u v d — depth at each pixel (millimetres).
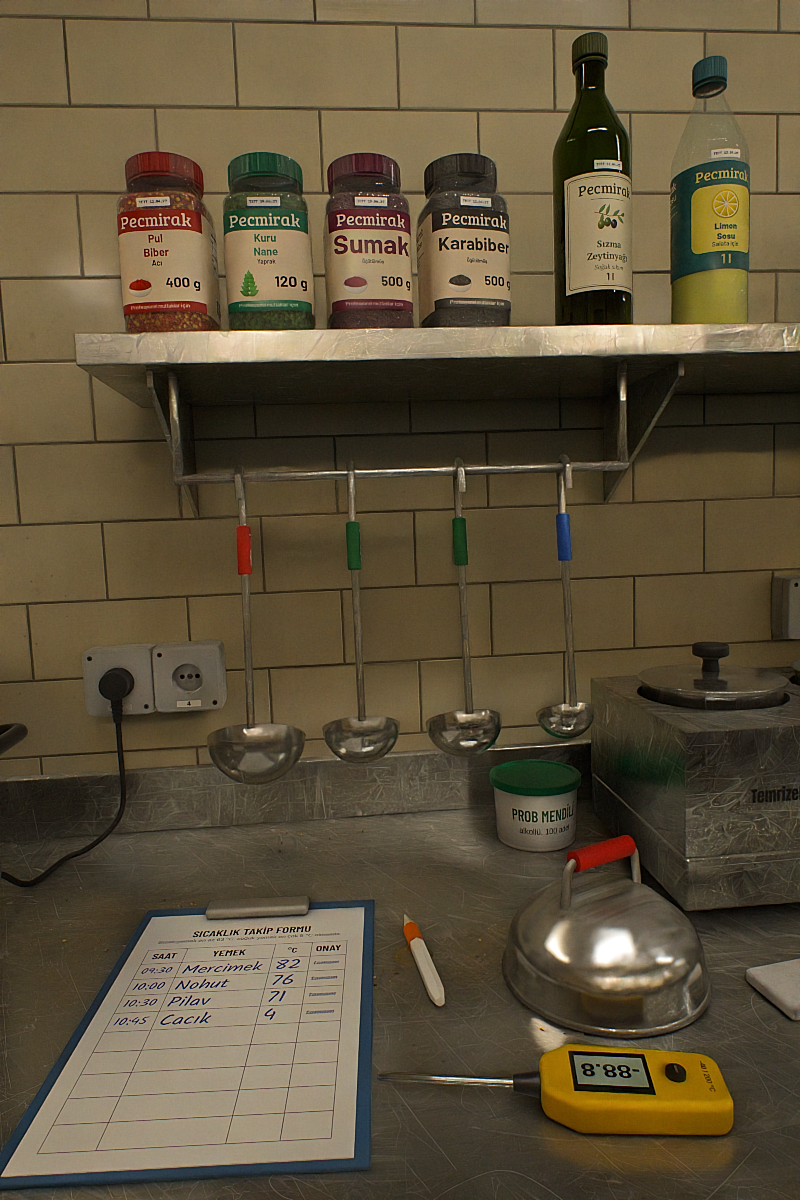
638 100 965
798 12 973
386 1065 531
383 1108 492
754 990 599
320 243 946
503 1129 471
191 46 910
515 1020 574
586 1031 555
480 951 668
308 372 766
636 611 1029
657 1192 423
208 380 786
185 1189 437
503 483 995
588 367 795
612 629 1028
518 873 814
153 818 966
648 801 768
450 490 990
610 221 757
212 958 665
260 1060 535
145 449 950
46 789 950
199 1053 544
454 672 1014
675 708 767
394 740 793
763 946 659
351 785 986
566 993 565
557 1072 488
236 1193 433
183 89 914
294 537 977
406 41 933
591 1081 478
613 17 953
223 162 926
